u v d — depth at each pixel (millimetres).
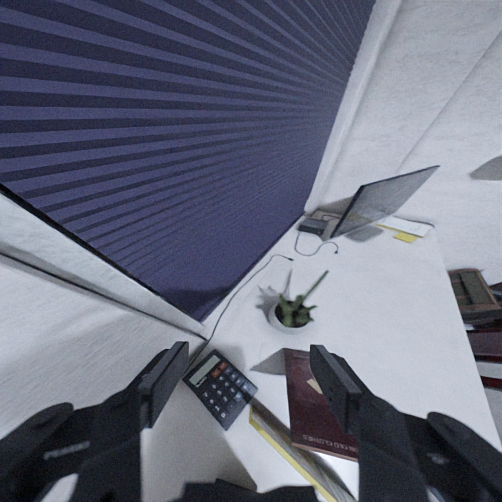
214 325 487
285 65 243
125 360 214
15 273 95
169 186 184
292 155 424
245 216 369
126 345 202
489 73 518
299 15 220
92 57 103
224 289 500
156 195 179
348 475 278
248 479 278
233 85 193
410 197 867
